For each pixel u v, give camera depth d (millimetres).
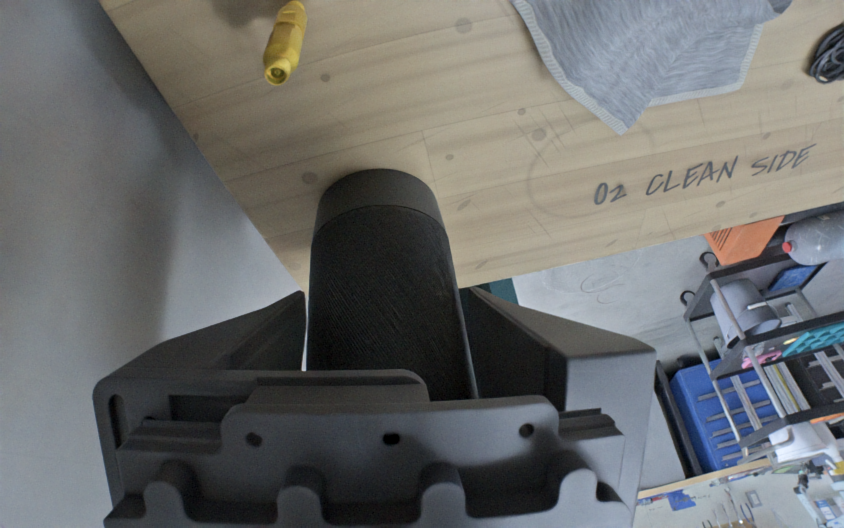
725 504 2849
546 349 89
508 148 185
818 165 212
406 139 176
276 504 60
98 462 109
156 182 166
